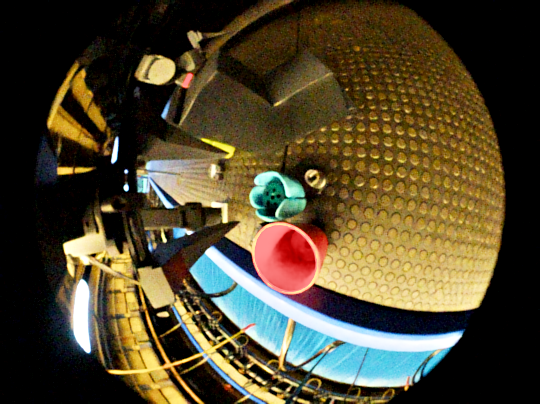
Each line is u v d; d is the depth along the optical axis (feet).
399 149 0.487
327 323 0.543
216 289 7.073
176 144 0.255
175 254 0.225
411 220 0.447
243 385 1.822
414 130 0.406
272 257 0.746
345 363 1.980
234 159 1.324
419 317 0.232
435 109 0.258
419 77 0.256
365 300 0.545
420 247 0.389
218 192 1.489
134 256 0.171
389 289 0.464
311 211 0.825
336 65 0.653
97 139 3.045
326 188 0.769
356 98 0.613
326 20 0.558
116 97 2.958
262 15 1.337
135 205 0.185
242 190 1.228
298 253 0.835
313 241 0.497
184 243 0.282
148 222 0.769
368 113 0.581
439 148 0.304
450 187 0.269
